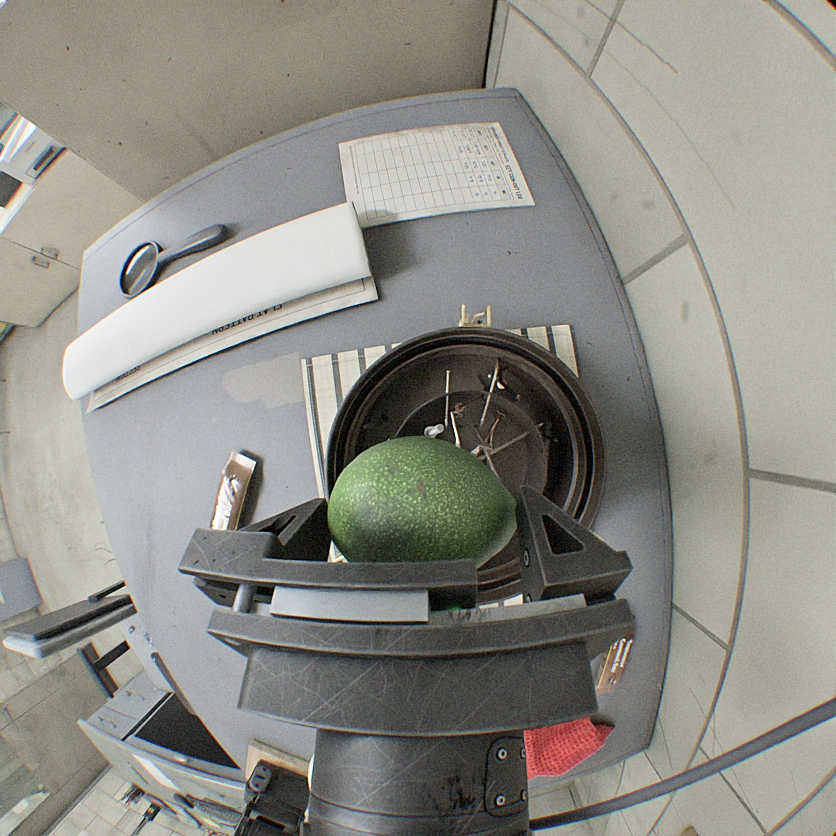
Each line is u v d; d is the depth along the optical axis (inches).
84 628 17.98
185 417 12.94
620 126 7.75
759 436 6.76
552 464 12.06
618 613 2.34
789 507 5.53
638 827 9.36
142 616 13.29
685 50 3.07
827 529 3.92
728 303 6.92
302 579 3.05
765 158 3.28
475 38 10.88
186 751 33.11
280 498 12.79
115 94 6.90
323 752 2.04
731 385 7.72
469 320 12.42
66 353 11.27
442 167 12.21
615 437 12.23
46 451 51.86
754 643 6.19
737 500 8.01
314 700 2.17
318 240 10.54
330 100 14.54
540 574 3.86
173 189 12.94
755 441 6.97
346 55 11.19
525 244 12.28
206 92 10.36
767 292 5.25
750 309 6.10
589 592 3.87
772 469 6.28
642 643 12.20
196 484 12.96
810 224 2.98
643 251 10.16
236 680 13.07
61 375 51.28
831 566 3.54
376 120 12.46
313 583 3.01
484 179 12.14
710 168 5.26
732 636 7.55
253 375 12.78
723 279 6.79
